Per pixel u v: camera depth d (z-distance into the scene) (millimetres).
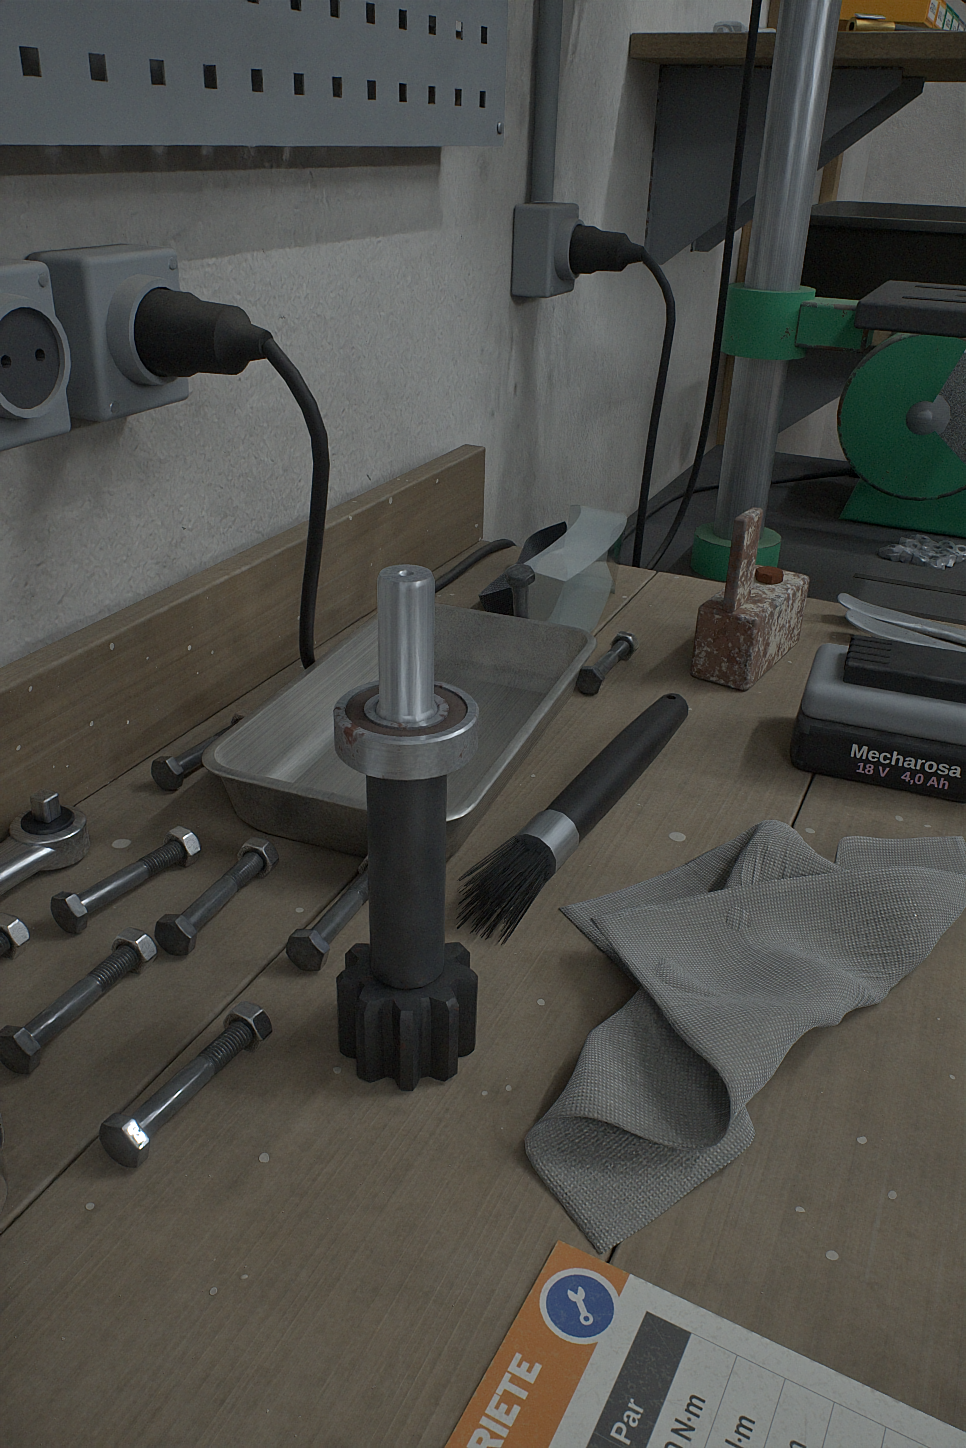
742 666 707
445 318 902
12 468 540
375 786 368
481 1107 405
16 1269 343
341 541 754
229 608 656
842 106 1170
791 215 945
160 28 502
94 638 565
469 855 546
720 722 677
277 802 531
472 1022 419
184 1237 355
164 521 648
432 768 351
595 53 1055
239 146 636
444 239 872
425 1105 405
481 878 486
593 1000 457
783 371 1010
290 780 595
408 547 844
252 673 692
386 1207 367
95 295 515
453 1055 409
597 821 557
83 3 461
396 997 400
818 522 1373
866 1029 446
